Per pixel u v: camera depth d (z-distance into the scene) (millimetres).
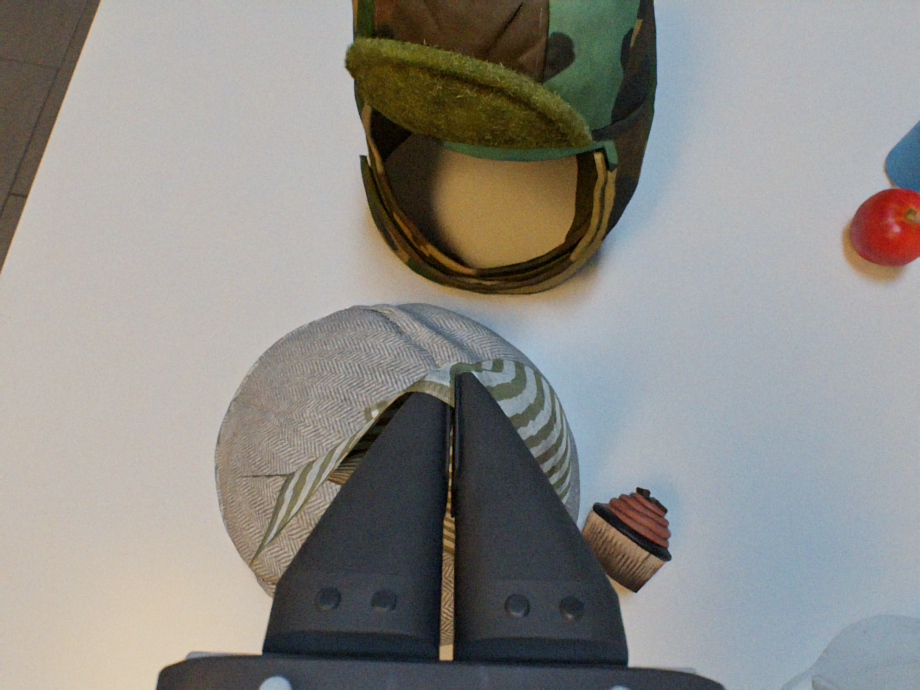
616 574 449
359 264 554
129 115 580
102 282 540
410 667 111
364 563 130
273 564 422
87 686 465
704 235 576
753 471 525
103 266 544
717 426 533
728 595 500
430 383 180
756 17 638
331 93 595
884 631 477
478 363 418
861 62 630
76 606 478
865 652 465
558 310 552
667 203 582
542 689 110
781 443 532
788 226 582
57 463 503
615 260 566
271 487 426
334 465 206
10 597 477
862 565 510
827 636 496
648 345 548
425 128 363
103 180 563
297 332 523
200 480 504
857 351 555
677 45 625
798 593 503
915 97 623
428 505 146
